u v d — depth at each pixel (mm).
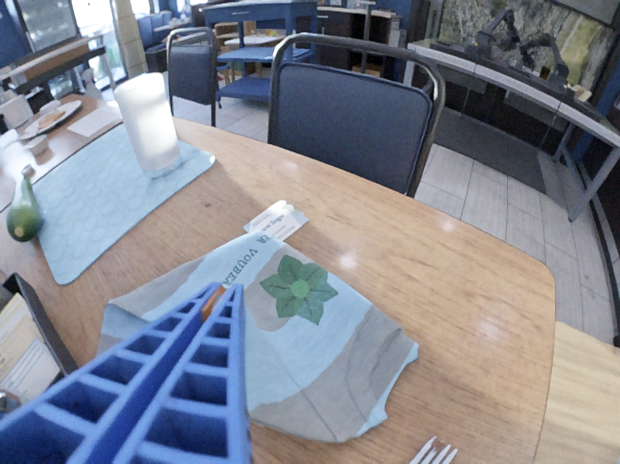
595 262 1168
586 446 154
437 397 161
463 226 274
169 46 829
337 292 200
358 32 2169
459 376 171
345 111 489
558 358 233
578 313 951
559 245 1257
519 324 196
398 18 1949
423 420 151
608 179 1264
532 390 154
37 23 1606
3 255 217
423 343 190
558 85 1025
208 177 315
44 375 120
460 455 130
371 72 2287
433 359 181
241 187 303
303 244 251
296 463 133
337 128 517
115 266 224
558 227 1362
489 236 265
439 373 174
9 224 188
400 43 2018
